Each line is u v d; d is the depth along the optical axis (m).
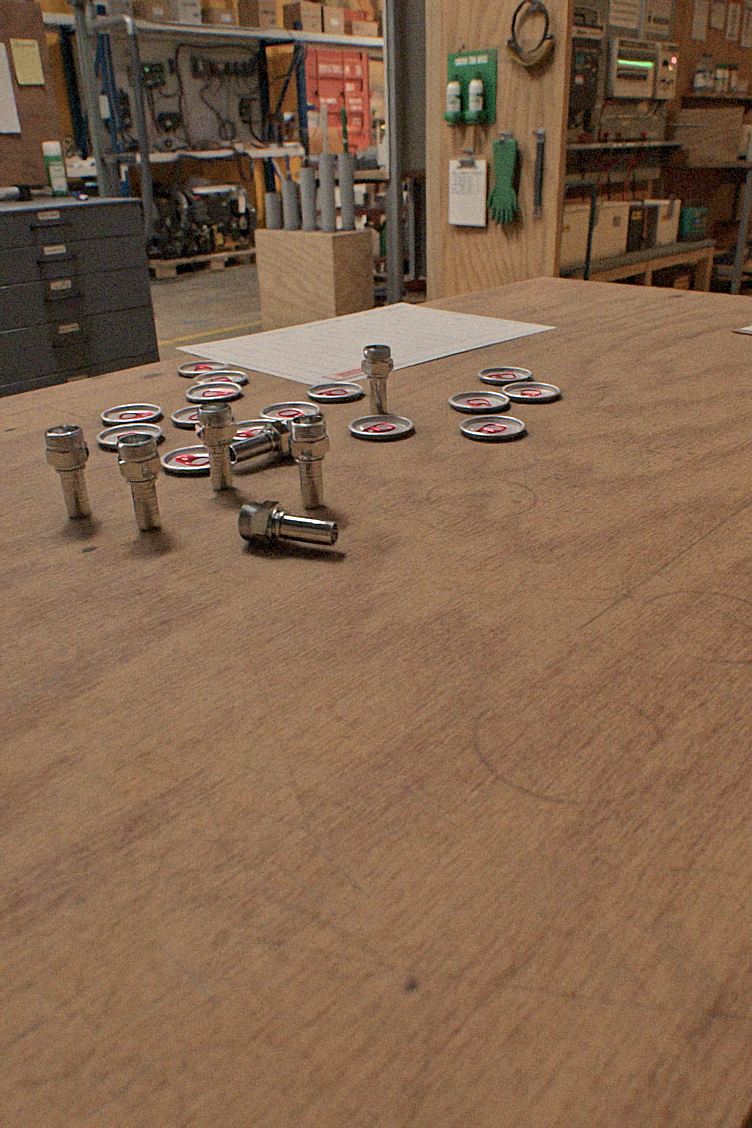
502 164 3.891
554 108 3.691
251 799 0.347
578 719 0.388
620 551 0.543
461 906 0.295
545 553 0.543
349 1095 0.237
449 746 0.374
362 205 7.155
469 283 4.309
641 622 0.463
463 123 4.010
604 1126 0.227
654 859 0.312
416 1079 0.240
